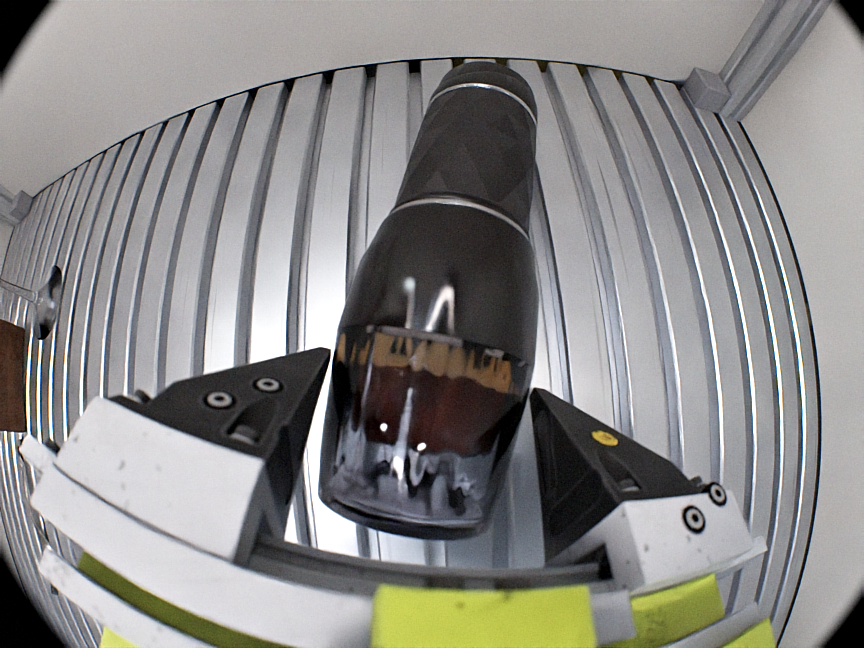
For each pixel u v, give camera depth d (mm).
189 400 65
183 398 64
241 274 182
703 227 186
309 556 55
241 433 61
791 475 145
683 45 178
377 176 194
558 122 205
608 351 170
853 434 115
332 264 181
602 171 194
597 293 176
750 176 199
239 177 197
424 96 209
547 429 111
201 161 213
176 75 178
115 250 189
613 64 215
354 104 209
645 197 190
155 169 205
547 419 111
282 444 71
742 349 173
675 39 175
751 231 186
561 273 179
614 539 62
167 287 185
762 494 144
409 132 211
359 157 211
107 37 111
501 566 155
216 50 171
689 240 186
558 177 193
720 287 177
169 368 169
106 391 169
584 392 165
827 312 152
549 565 82
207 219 191
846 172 112
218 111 225
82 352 171
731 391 162
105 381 170
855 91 76
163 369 176
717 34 156
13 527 119
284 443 73
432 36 199
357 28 185
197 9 131
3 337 141
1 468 136
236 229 188
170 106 206
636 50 196
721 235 187
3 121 97
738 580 132
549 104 207
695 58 187
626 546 58
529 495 154
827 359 152
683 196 191
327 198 191
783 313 172
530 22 185
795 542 130
